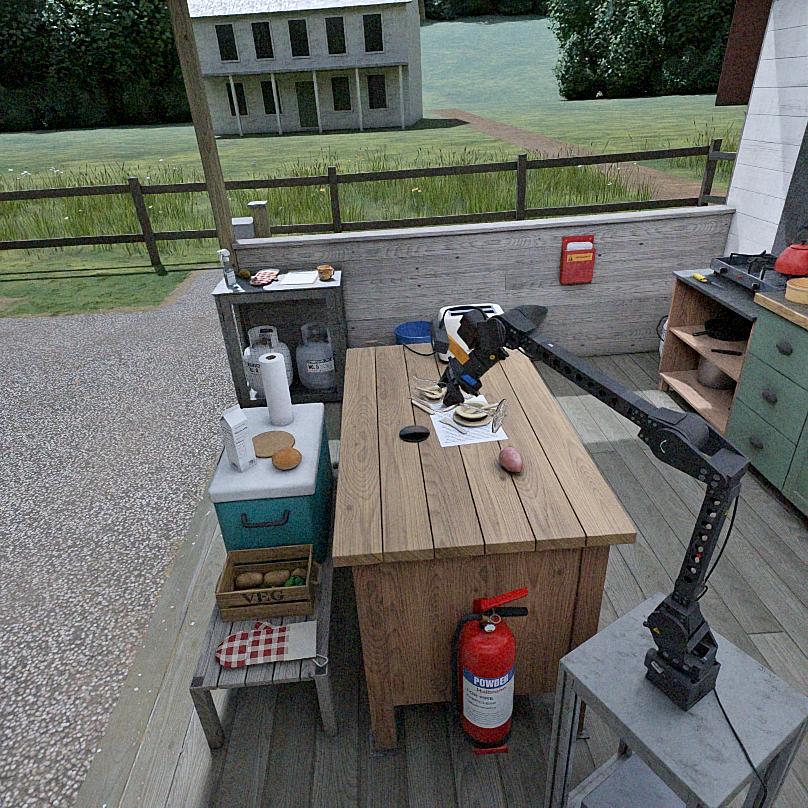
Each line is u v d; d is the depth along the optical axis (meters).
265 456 2.065
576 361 1.087
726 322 3.508
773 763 1.213
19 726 1.966
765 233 3.532
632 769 1.495
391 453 1.731
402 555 1.371
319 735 1.866
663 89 43.518
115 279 6.853
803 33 3.158
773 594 2.271
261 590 1.849
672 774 1.030
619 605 2.254
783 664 2.009
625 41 43.123
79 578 2.548
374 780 1.739
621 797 1.440
